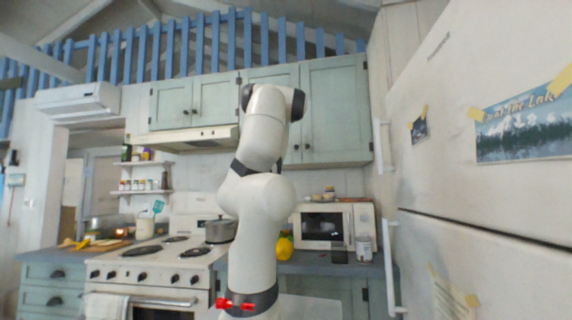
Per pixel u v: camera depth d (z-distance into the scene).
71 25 3.158
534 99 0.243
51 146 2.046
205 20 2.380
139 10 3.527
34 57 2.201
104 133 2.685
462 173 0.375
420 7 0.899
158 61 2.404
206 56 4.801
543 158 0.234
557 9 0.217
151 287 0.976
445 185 0.429
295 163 1.245
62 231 3.798
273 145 0.451
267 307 0.385
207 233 1.321
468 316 0.374
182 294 0.943
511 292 0.286
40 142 2.079
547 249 0.245
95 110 1.871
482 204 0.331
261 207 0.353
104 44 2.571
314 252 1.070
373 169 1.198
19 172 2.085
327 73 1.282
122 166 1.751
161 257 1.065
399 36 0.901
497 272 0.308
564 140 0.214
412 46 0.886
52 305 1.111
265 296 0.389
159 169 1.788
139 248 1.207
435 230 0.475
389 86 0.885
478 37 0.325
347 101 1.239
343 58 1.266
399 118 0.661
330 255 1.015
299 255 1.028
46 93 1.867
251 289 0.386
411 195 0.596
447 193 0.423
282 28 2.141
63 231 3.813
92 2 3.132
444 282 0.446
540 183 0.242
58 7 3.020
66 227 3.860
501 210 0.296
